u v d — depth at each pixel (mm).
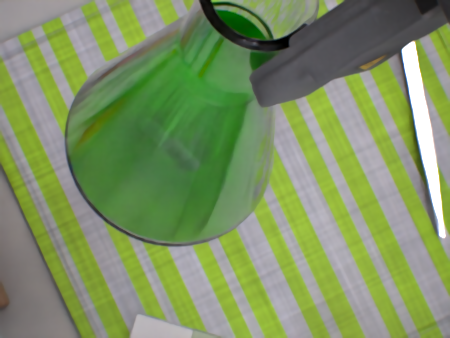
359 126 784
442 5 349
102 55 786
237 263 778
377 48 383
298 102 784
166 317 775
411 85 779
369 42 379
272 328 775
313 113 784
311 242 779
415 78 779
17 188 780
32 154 782
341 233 779
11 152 782
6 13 790
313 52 392
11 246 781
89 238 778
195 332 762
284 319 776
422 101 777
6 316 778
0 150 782
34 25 790
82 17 787
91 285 776
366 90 785
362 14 378
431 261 778
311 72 395
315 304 776
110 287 776
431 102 785
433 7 361
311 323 775
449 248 779
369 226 780
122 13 788
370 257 778
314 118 784
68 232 778
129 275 777
